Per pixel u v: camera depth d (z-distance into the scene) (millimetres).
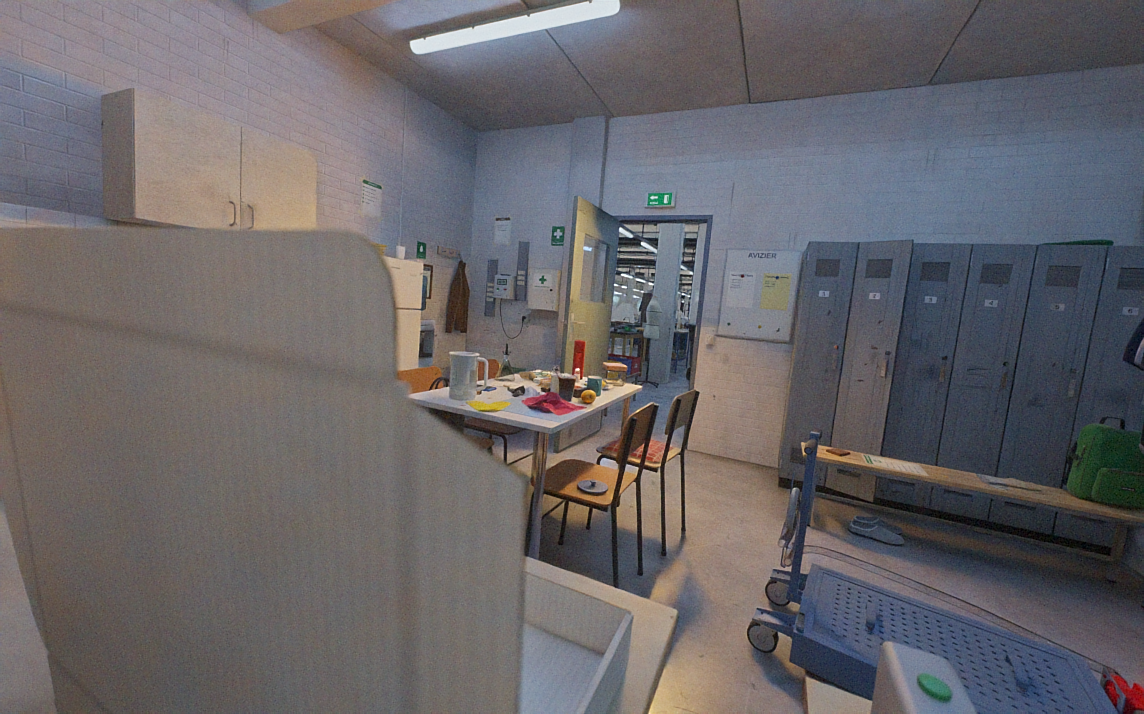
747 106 3636
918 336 2819
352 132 3419
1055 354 2556
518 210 4588
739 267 3716
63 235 221
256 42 2759
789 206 3547
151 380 202
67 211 2121
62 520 273
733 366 3789
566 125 4314
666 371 7640
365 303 137
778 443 3673
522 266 4567
